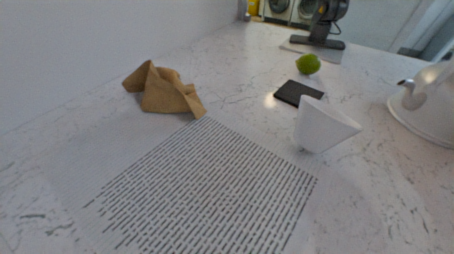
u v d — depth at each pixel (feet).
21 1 0.869
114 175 0.861
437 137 1.052
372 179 0.890
